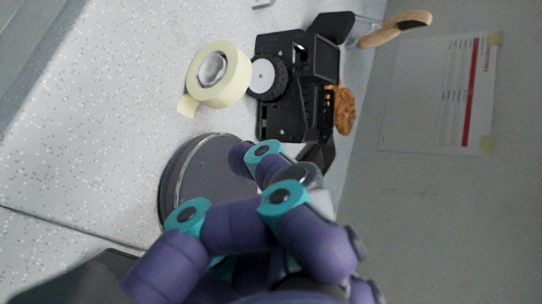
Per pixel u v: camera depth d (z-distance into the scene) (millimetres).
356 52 638
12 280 203
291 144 461
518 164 512
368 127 656
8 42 351
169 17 285
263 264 101
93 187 240
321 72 364
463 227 508
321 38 354
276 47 365
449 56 643
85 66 231
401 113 635
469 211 514
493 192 511
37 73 214
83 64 229
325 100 397
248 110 380
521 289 446
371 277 534
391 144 616
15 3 410
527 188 493
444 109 601
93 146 238
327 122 397
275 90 350
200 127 321
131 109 261
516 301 443
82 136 232
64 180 224
